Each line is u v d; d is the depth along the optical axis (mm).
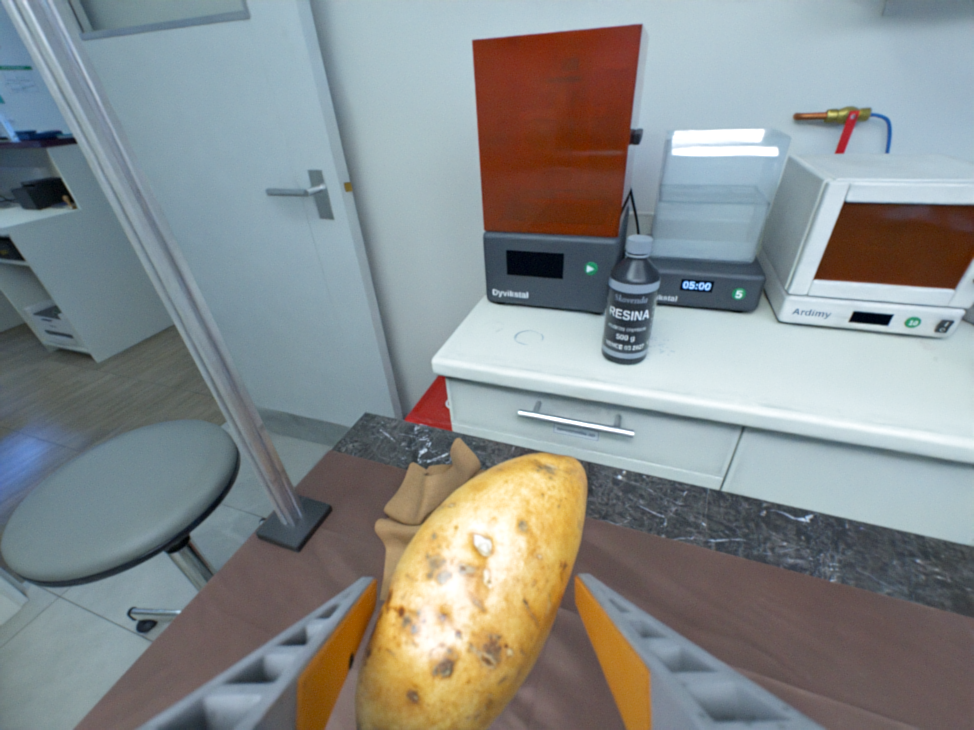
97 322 2327
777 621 382
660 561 434
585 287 705
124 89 1093
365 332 1283
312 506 501
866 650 359
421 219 1162
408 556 130
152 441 863
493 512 128
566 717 332
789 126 802
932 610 383
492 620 115
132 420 1912
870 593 398
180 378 2183
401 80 985
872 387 538
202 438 865
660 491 508
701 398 537
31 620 1184
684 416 591
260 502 1488
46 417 1964
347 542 471
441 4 879
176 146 1137
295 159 1039
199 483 771
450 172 1064
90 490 761
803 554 433
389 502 493
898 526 574
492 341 682
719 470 622
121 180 276
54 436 1847
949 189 518
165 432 886
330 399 1525
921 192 528
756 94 793
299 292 1283
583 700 341
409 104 1008
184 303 326
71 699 1021
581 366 610
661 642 91
